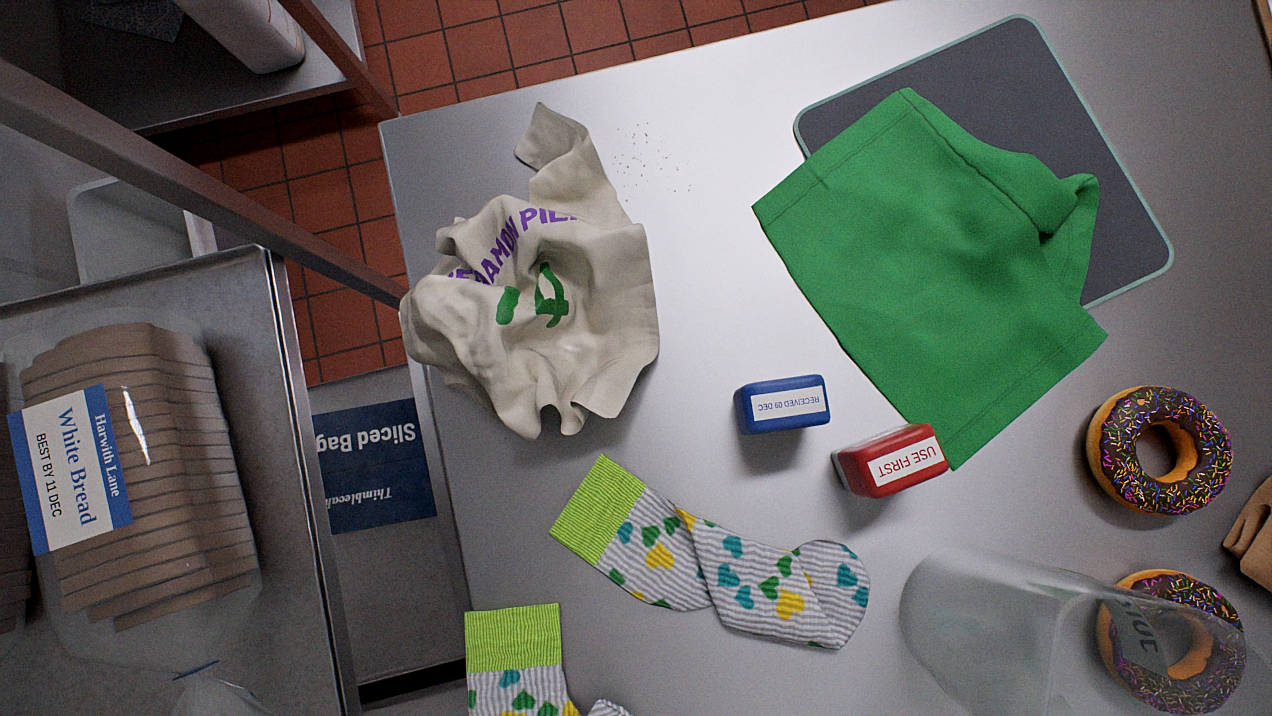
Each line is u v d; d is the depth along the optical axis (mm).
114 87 1323
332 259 650
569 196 537
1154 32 564
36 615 556
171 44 1335
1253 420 516
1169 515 487
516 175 551
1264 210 541
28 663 551
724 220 543
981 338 521
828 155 545
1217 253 536
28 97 343
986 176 512
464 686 1195
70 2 1351
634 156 552
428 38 1550
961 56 559
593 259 475
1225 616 465
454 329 465
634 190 548
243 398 581
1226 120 552
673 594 493
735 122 556
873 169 540
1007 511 508
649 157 552
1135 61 561
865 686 490
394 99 1528
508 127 557
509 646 492
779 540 506
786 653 494
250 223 525
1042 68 557
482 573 504
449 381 523
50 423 466
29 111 345
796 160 551
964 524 507
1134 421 485
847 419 519
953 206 526
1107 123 553
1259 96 555
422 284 472
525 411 465
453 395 524
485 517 511
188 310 593
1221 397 519
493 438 519
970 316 523
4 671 550
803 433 518
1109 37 564
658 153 552
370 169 1504
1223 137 550
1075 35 565
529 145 541
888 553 504
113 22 1341
